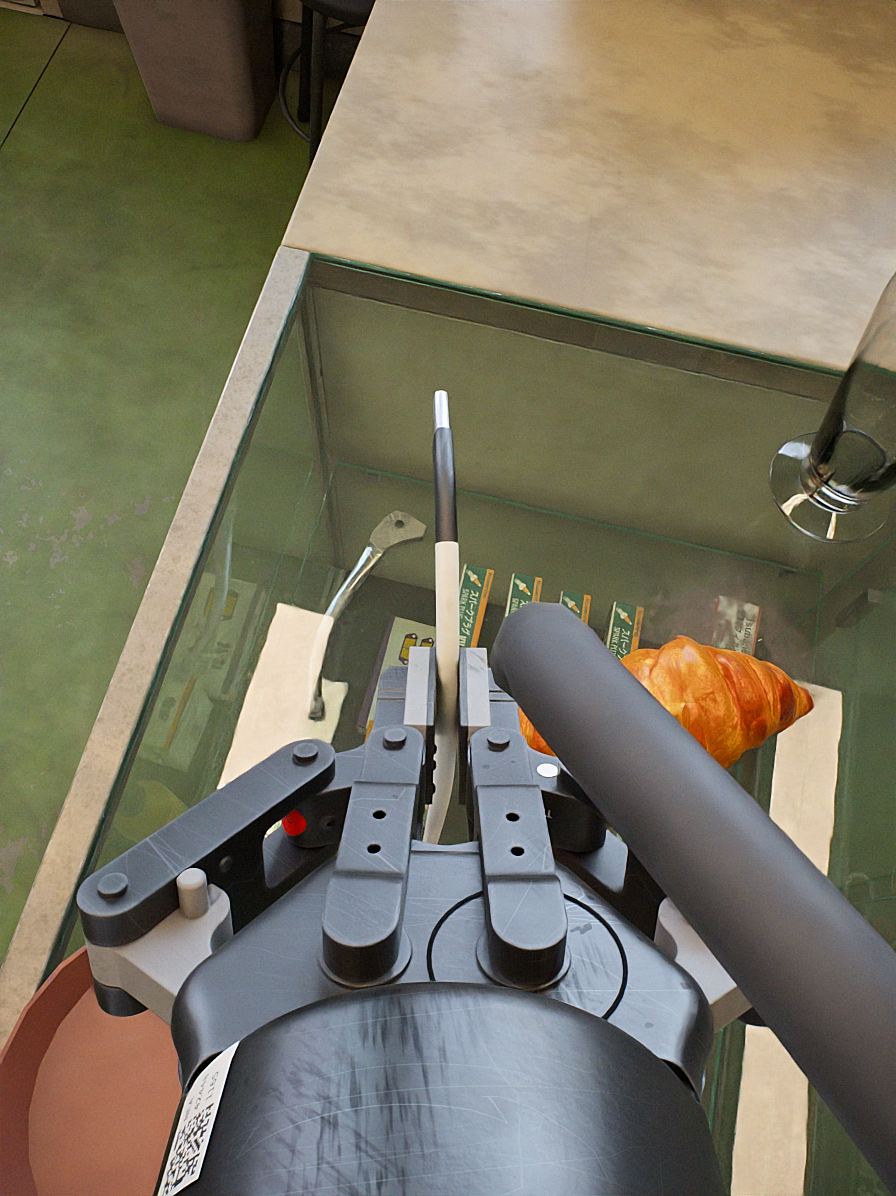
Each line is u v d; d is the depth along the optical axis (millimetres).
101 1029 417
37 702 1380
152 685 483
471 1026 112
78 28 1891
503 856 167
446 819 943
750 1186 1197
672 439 680
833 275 602
